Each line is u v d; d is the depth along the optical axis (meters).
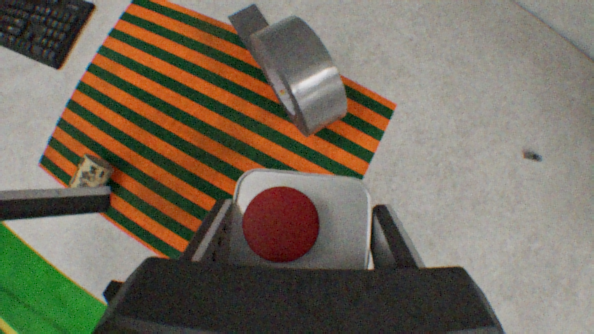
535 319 0.381
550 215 0.402
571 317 0.381
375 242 0.127
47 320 1.080
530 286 0.388
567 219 0.402
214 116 0.407
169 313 0.059
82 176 0.346
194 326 0.057
